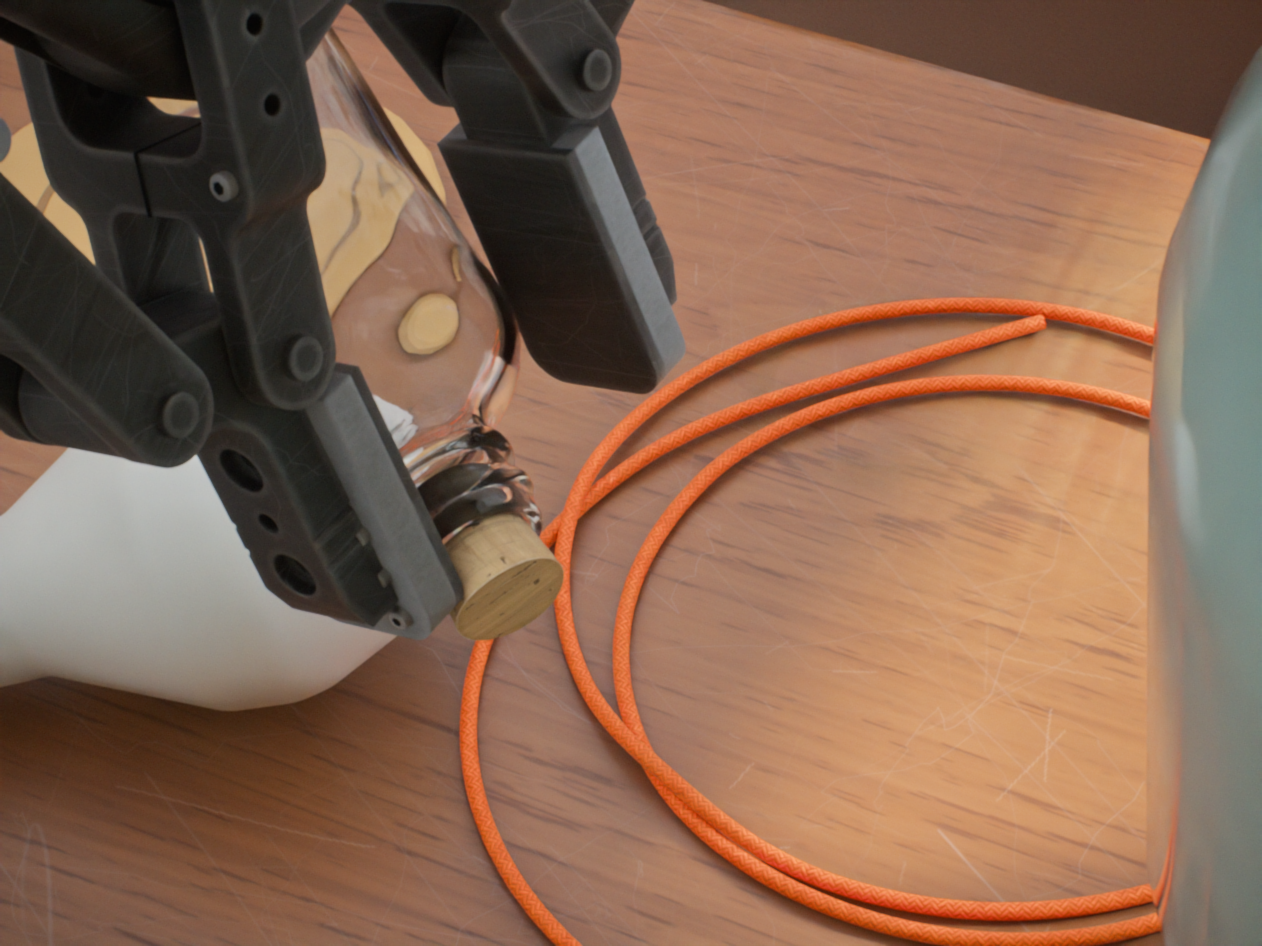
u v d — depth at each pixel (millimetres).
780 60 685
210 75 363
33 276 353
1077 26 915
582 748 559
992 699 563
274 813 552
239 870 544
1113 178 655
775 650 572
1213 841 358
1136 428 606
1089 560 584
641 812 549
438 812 550
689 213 653
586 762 557
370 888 540
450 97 423
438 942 532
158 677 542
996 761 553
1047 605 577
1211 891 364
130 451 367
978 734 557
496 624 420
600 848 544
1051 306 625
